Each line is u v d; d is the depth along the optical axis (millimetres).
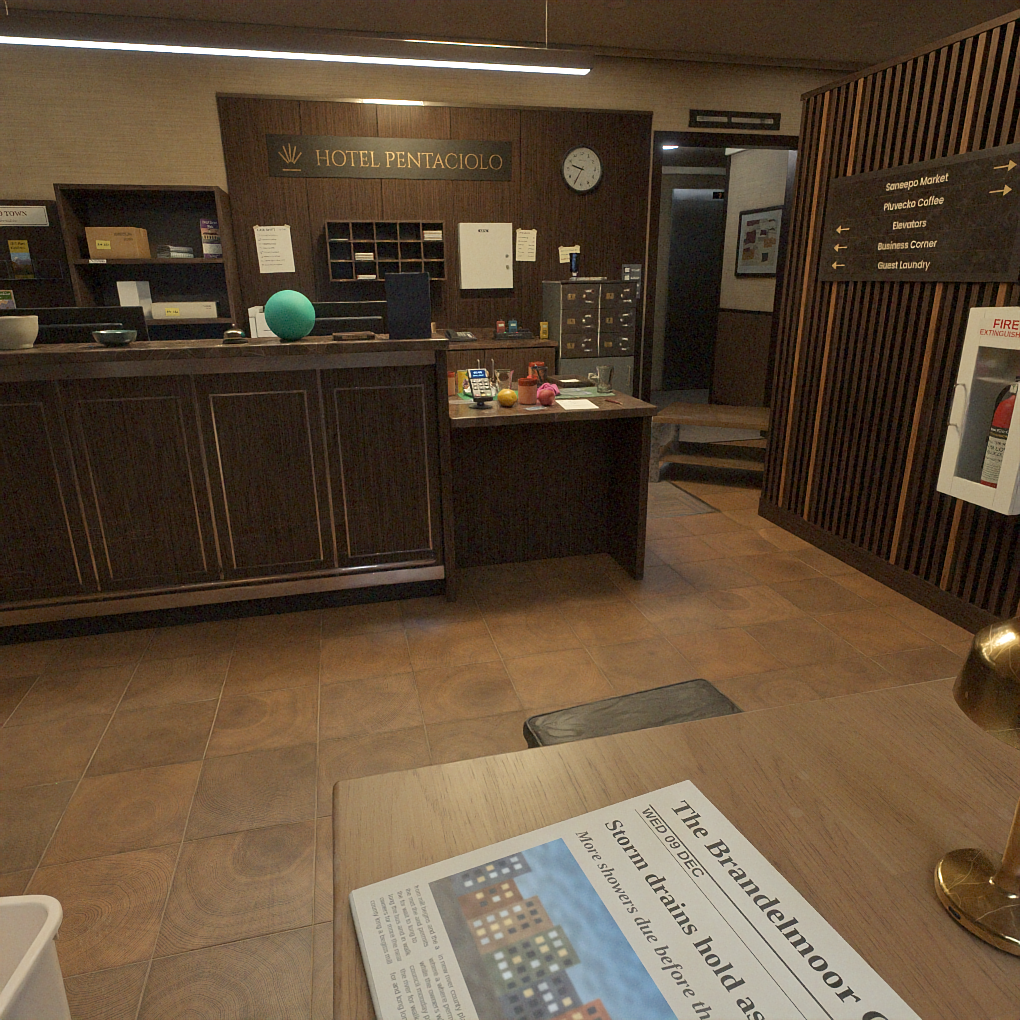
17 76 3941
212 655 2573
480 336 4978
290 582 2807
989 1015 393
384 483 2780
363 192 4519
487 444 3160
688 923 441
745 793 562
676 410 4704
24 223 4120
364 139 4422
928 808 544
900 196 2792
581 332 4697
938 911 457
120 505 2569
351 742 2082
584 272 5021
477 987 403
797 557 3392
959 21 4212
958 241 2553
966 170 2497
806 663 2472
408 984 405
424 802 557
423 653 2569
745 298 6358
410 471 2790
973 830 522
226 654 2579
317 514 2750
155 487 2579
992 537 2539
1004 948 426
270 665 2502
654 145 4875
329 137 4372
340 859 504
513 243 4837
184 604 2732
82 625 2710
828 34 4414
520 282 4929
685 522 3888
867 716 658
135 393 2468
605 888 466
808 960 416
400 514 2834
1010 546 2479
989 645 409
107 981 1380
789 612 2844
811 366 3432
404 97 4428
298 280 4585
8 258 4154
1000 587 2528
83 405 2440
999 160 2372
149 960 1424
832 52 4777
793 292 3526
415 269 4728
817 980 404
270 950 1440
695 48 4655
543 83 4595
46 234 4163
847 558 3296
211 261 4049
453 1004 393
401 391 2686
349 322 2845
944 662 2467
